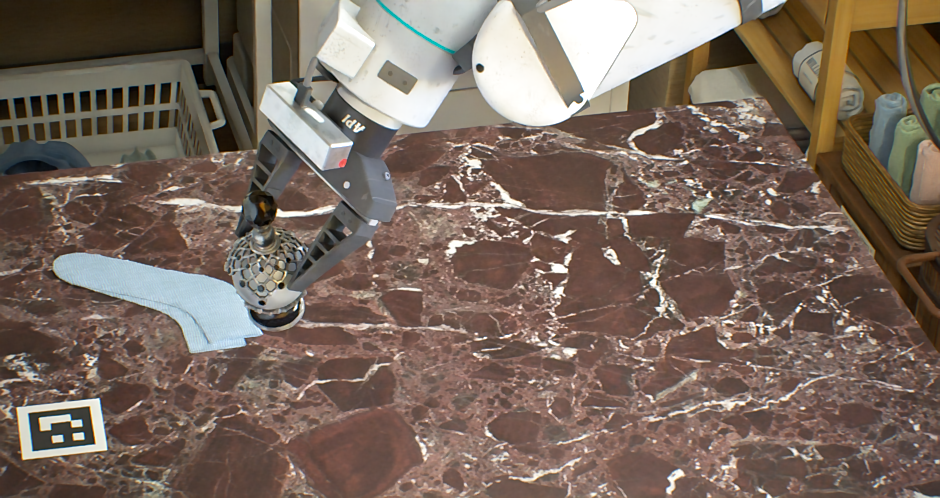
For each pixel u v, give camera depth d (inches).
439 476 90.75
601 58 70.39
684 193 107.66
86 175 106.98
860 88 141.98
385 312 99.30
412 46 75.51
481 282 101.34
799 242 104.77
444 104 162.78
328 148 75.13
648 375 96.45
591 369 96.63
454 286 101.03
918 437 93.83
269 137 79.68
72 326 97.67
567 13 70.14
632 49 70.79
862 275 102.86
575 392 95.35
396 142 110.28
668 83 164.86
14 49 178.39
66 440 91.64
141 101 174.32
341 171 77.41
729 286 101.81
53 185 106.21
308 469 90.80
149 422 92.75
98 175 107.02
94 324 97.84
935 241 125.43
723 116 113.31
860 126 138.66
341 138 75.63
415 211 105.62
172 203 105.40
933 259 124.32
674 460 92.08
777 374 96.84
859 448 93.12
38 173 106.97
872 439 93.61
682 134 111.83
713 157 110.27
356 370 95.98
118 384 94.64
